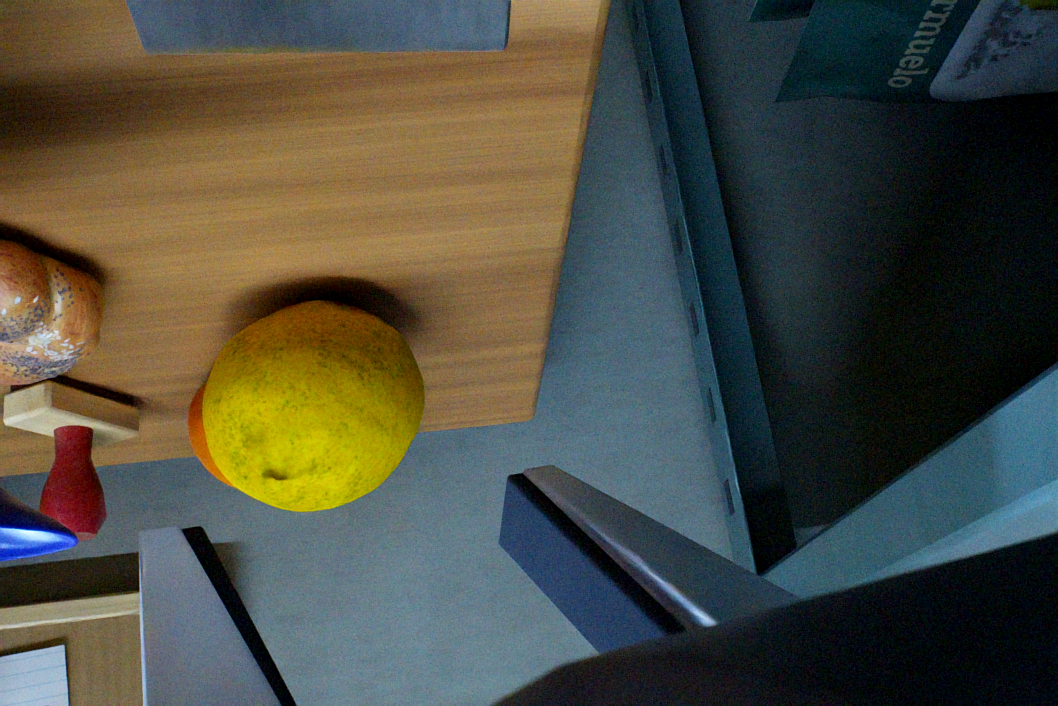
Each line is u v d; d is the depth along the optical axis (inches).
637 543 3.91
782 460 25.05
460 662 23.11
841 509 24.72
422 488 24.38
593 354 25.72
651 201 27.23
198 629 3.20
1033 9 19.24
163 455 23.04
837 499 24.79
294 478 14.58
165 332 17.29
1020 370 26.15
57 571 23.33
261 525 23.90
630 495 24.57
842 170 27.83
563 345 25.76
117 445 22.07
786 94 22.36
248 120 12.27
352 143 12.97
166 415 20.81
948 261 27.08
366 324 15.94
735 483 22.17
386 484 24.37
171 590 3.38
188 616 3.26
